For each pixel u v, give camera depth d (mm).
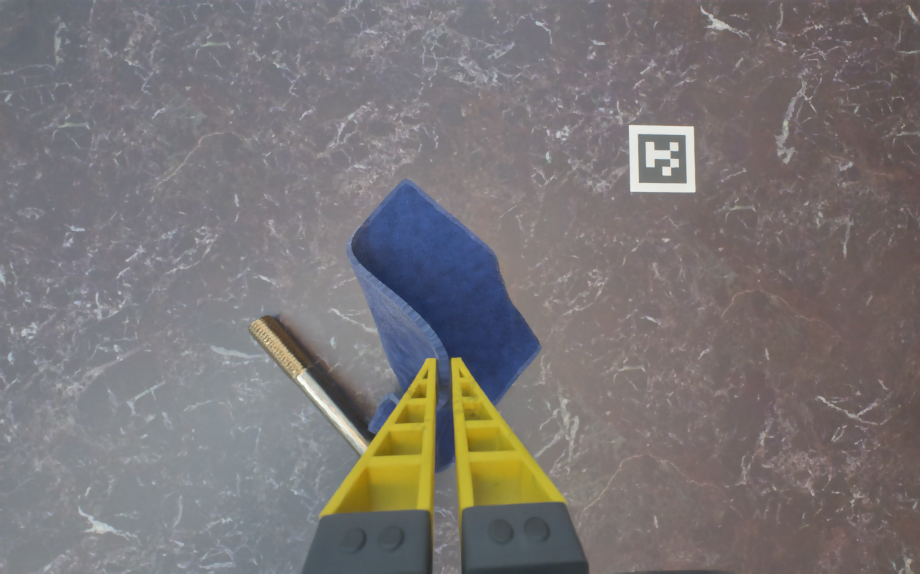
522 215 269
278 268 258
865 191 286
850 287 282
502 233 268
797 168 283
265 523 252
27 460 245
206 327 254
